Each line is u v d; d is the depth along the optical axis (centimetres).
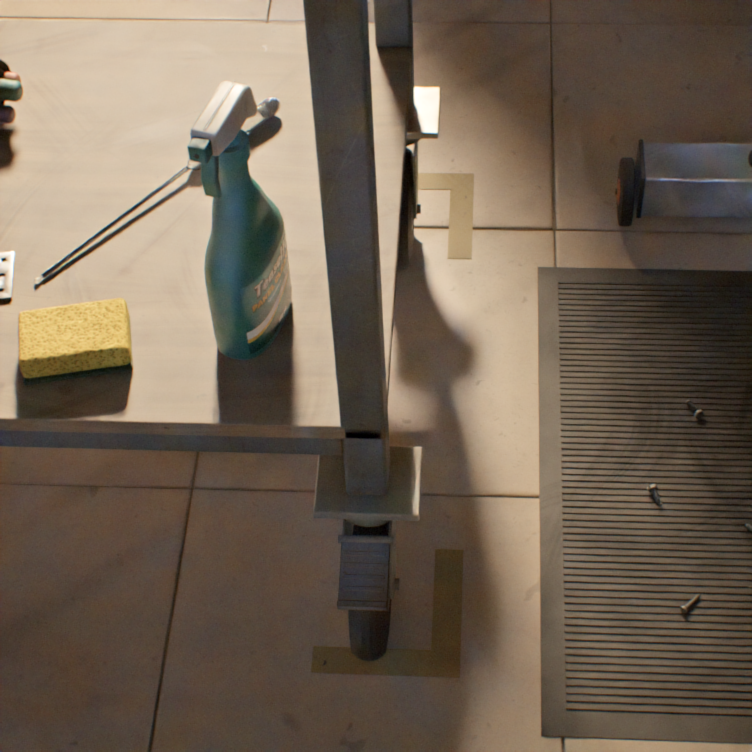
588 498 168.7
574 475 170.8
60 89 168.4
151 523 169.0
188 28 174.4
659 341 182.5
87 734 153.5
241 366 143.4
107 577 164.8
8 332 146.8
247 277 135.6
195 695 155.8
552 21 220.7
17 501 171.3
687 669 155.6
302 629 160.2
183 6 225.1
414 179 181.7
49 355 140.6
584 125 206.8
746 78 211.8
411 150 186.5
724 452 172.1
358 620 147.8
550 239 193.9
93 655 159.0
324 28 104.7
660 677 155.0
